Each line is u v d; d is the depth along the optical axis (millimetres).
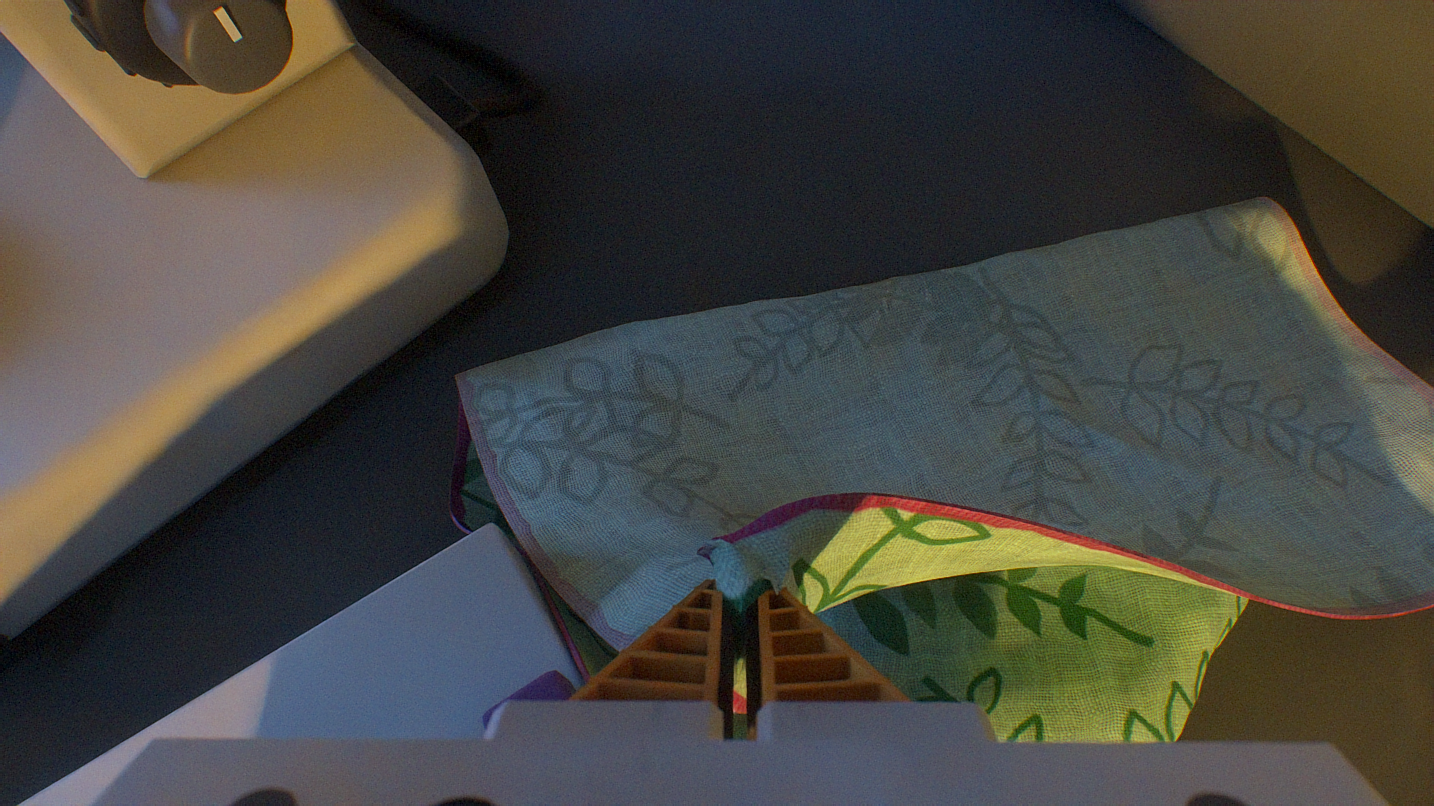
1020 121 326
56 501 237
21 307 256
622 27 357
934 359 276
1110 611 241
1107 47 338
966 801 88
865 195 316
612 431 255
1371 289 289
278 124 279
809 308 279
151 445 246
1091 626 240
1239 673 243
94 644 266
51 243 265
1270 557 236
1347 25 280
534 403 259
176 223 265
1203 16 318
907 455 266
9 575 242
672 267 309
